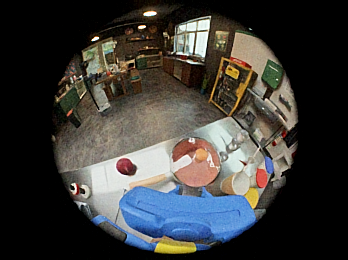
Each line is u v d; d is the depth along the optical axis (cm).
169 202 9.5
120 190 26.3
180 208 8.3
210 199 9.8
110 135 134.1
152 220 5.2
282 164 71.1
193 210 7.8
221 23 81.2
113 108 185.2
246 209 5.3
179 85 278.1
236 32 73.2
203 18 104.1
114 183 27.7
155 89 249.9
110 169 31.5
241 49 94.7
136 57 395.7
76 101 191.8
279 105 73.1
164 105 196.0
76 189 16.4
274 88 67.5
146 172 33.5
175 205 8.9
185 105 200.6
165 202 9.4
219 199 9.3
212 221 5.3
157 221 5.4
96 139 124.4
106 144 121.4
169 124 159.1
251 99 132.7
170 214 7.3
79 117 144.9
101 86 305.8
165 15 191.2
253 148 42.7
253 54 78.2
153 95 224.8
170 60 292.7
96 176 27.2
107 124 150.4
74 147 101.3
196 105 204.1
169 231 5.2
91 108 187.6
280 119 61.0
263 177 23.1
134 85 209.3
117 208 20.4
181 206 8.7
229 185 22.6
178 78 297.4
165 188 29.8
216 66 182.1
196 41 185.9
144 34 292.7
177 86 271.1
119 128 146.0
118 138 132.0
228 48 120.5
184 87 269.3
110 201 21.6
